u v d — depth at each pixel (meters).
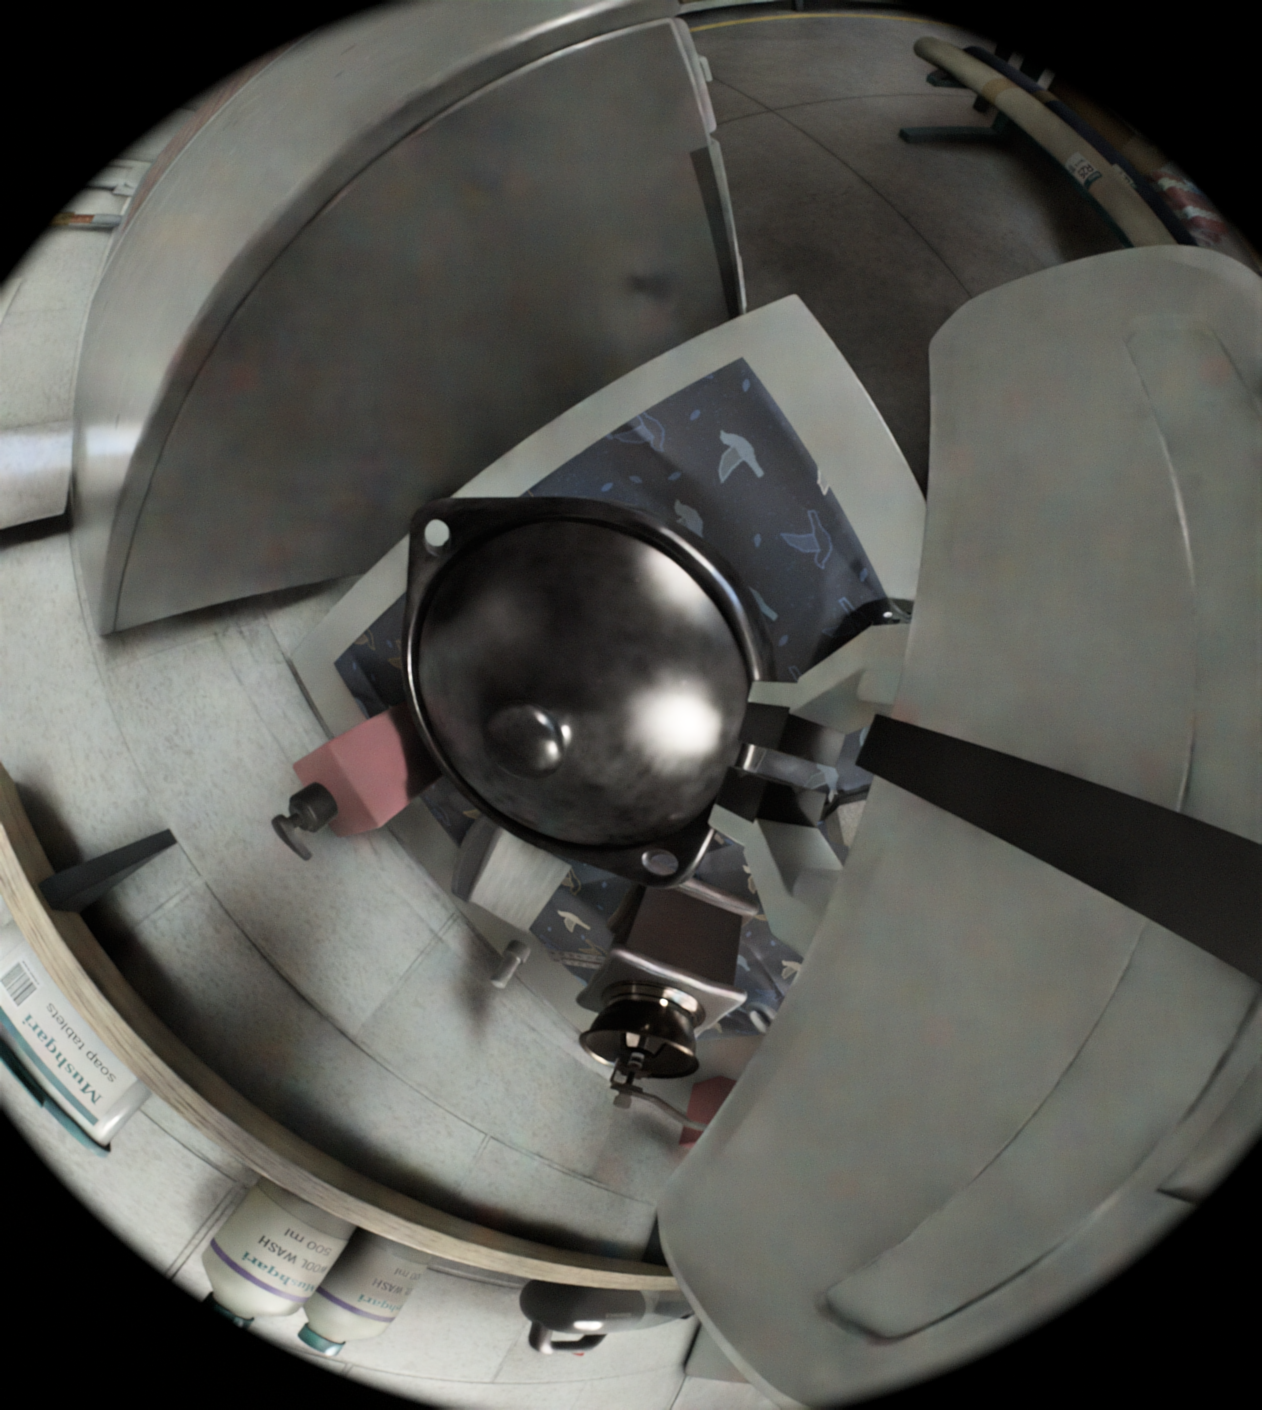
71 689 0.189
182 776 0.283
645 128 0.089
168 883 0.231
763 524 0.279
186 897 0.242
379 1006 0.357
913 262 0.682
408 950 0.426
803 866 0.077
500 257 0.162
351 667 0.413
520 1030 0.491
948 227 0.582
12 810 0.080
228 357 0.118
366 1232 0.119
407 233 0.114
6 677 0.118
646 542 0.243
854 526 0.265
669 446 0.275
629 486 0.291
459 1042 0.409
